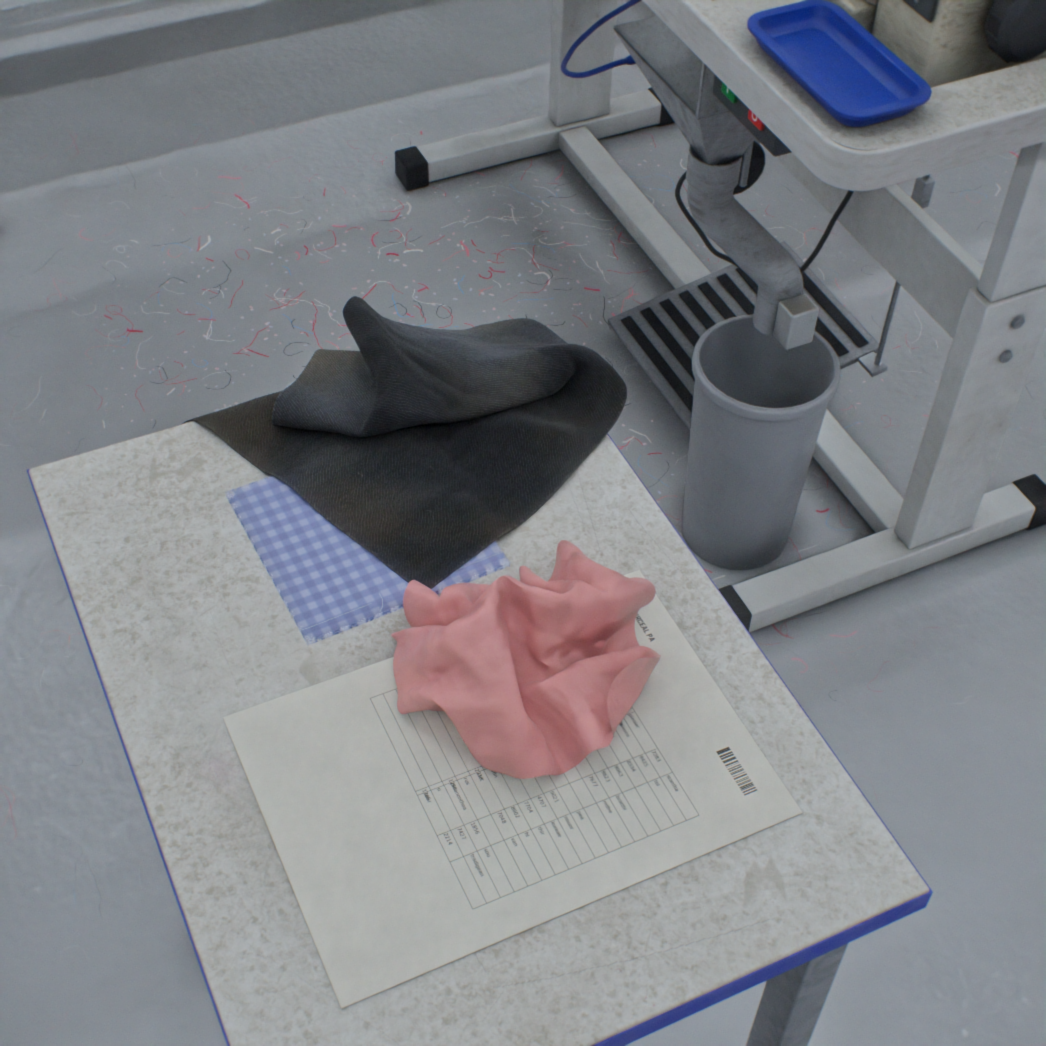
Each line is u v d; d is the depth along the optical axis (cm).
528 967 85.2
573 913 87.5
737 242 166.3
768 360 188.7
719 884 88.9
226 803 91.7
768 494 185.2
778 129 135.5
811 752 95.2
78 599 101.8
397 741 94.9
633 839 90.7
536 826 91.1
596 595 94.6
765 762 94.5
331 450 110.5
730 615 102.3
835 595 191.9
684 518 198.2
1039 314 169.0
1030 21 136.3
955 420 176.8
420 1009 83.4
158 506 107.6
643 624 101.5
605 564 105.0
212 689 97.2
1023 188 153.7
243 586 102.9
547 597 94.1
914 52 141.1
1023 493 200.6
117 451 111.1
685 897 88.3
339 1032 82.4
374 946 85.7
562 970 85.1
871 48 135.7
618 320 222.2
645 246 237.0
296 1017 82.9
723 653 100.2
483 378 113.0
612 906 87.8
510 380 112.6
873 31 146.0
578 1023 83.1
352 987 84.1
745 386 192.1
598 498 109.2
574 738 93.1
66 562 104.0
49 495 108.0
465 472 110.3
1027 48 138.5
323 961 85.0
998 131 132.9
